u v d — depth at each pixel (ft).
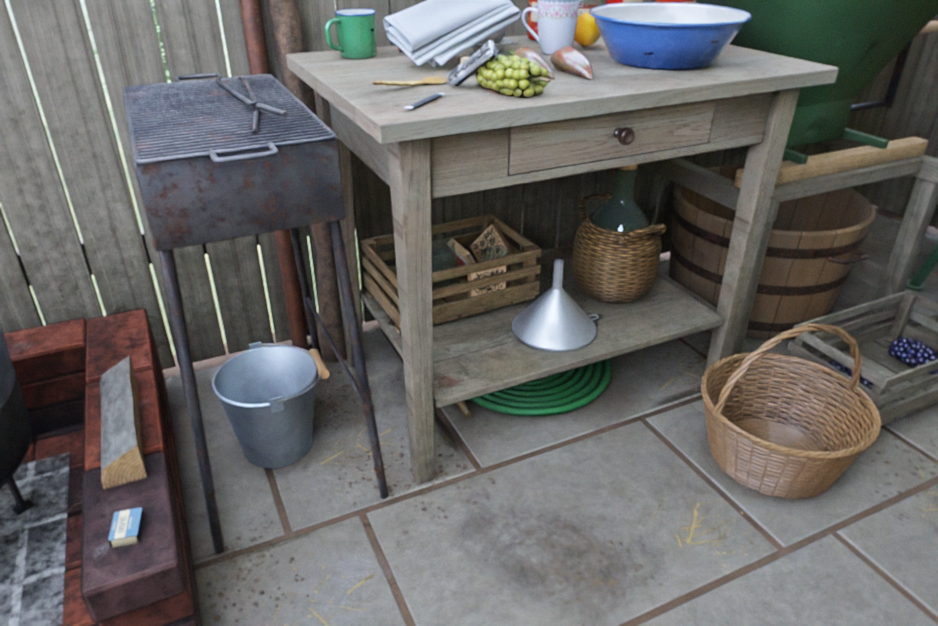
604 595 3.874
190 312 5.528
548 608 3.803
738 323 5.290
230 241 5.398
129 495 3.473
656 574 3.996
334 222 3.564
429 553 4.130
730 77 4.033
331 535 4.247
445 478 4.671
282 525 4.330
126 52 4.511
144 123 3.476
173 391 5.518
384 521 4.347
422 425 4.367
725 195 5.313
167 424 4.560
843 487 4.591
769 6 5.003
